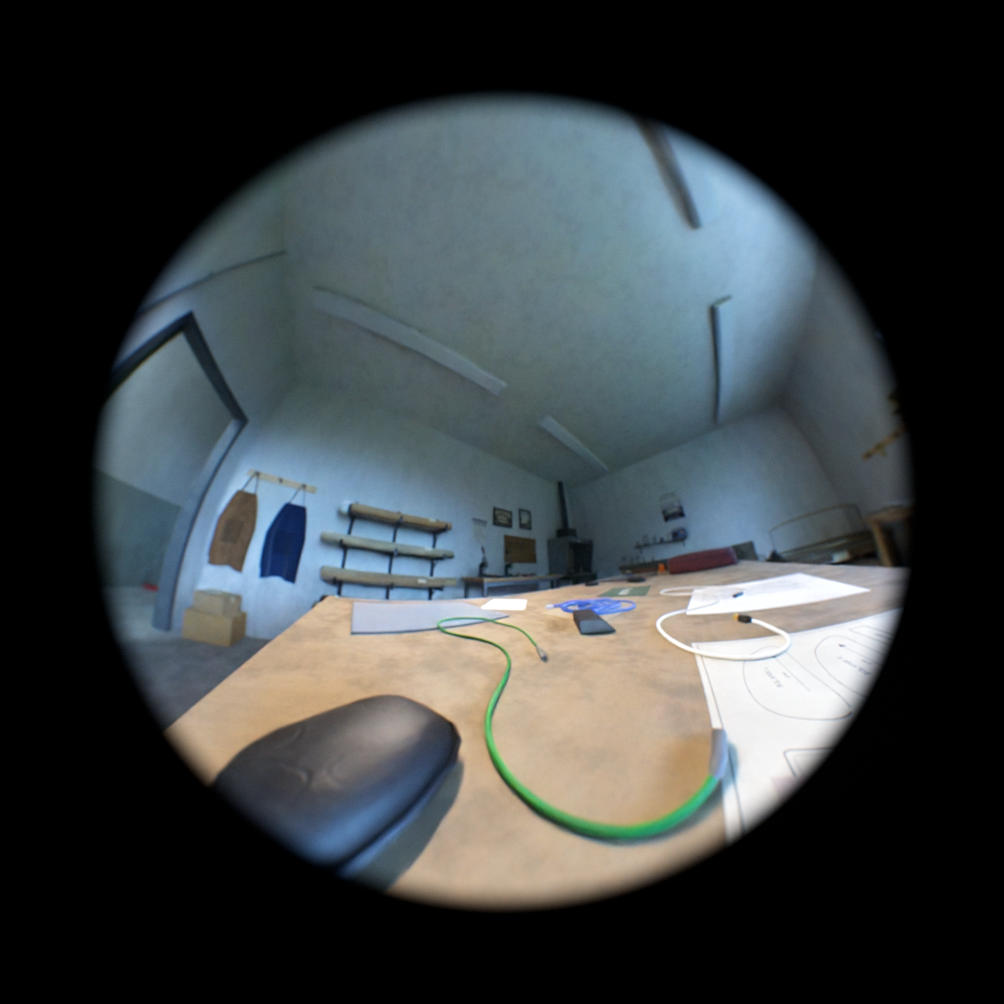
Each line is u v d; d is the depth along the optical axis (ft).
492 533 10.215
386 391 6.971
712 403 6.265
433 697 0.373
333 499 5.666
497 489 11.509
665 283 2.686
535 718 0.304
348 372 5.668
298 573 4.179
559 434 9.661
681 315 3.373
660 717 0.212
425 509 8.151
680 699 0.239
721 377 4.633
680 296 2.851
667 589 1.740
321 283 2.448
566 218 1.826
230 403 2.361
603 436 10.029
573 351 5.578
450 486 9.396
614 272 2.871
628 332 4.508
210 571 2.110
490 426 9.632
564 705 0.342
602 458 12.180
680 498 9.471
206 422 3.008
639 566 5.984
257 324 1.967
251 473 3.640
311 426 5.514
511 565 8.932
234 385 2.223
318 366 4.991
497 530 10.509
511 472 12.896
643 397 7.049
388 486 7.305
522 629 1.088
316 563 4.690
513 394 7.668
